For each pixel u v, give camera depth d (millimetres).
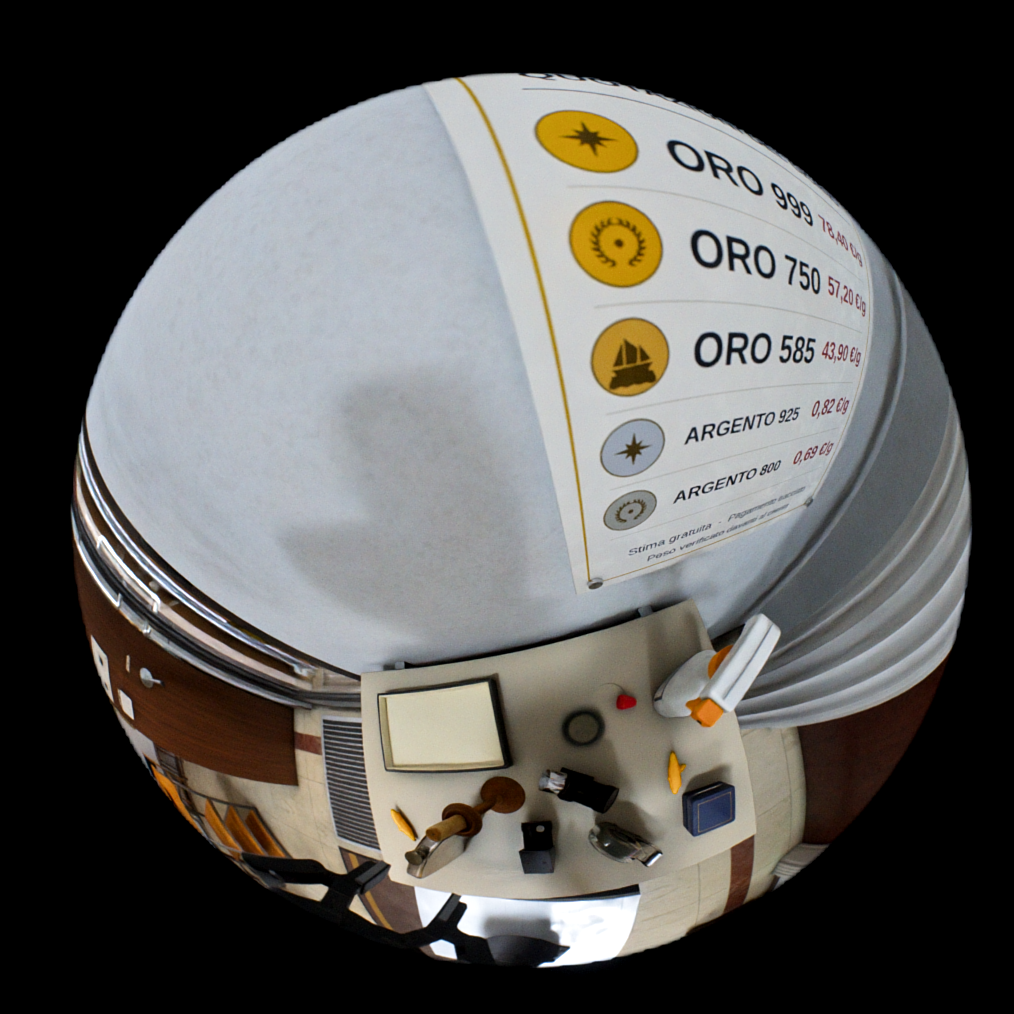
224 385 94
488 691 368
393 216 66
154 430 79
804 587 565
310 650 385
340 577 241
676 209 61
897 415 161
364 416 138
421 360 123
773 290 85
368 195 53
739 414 153
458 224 77
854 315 73
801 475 218
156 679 322
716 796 172
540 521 227
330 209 52
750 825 135
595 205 65
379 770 308
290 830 555
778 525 325
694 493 207
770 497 235
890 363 101
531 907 151
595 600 360
